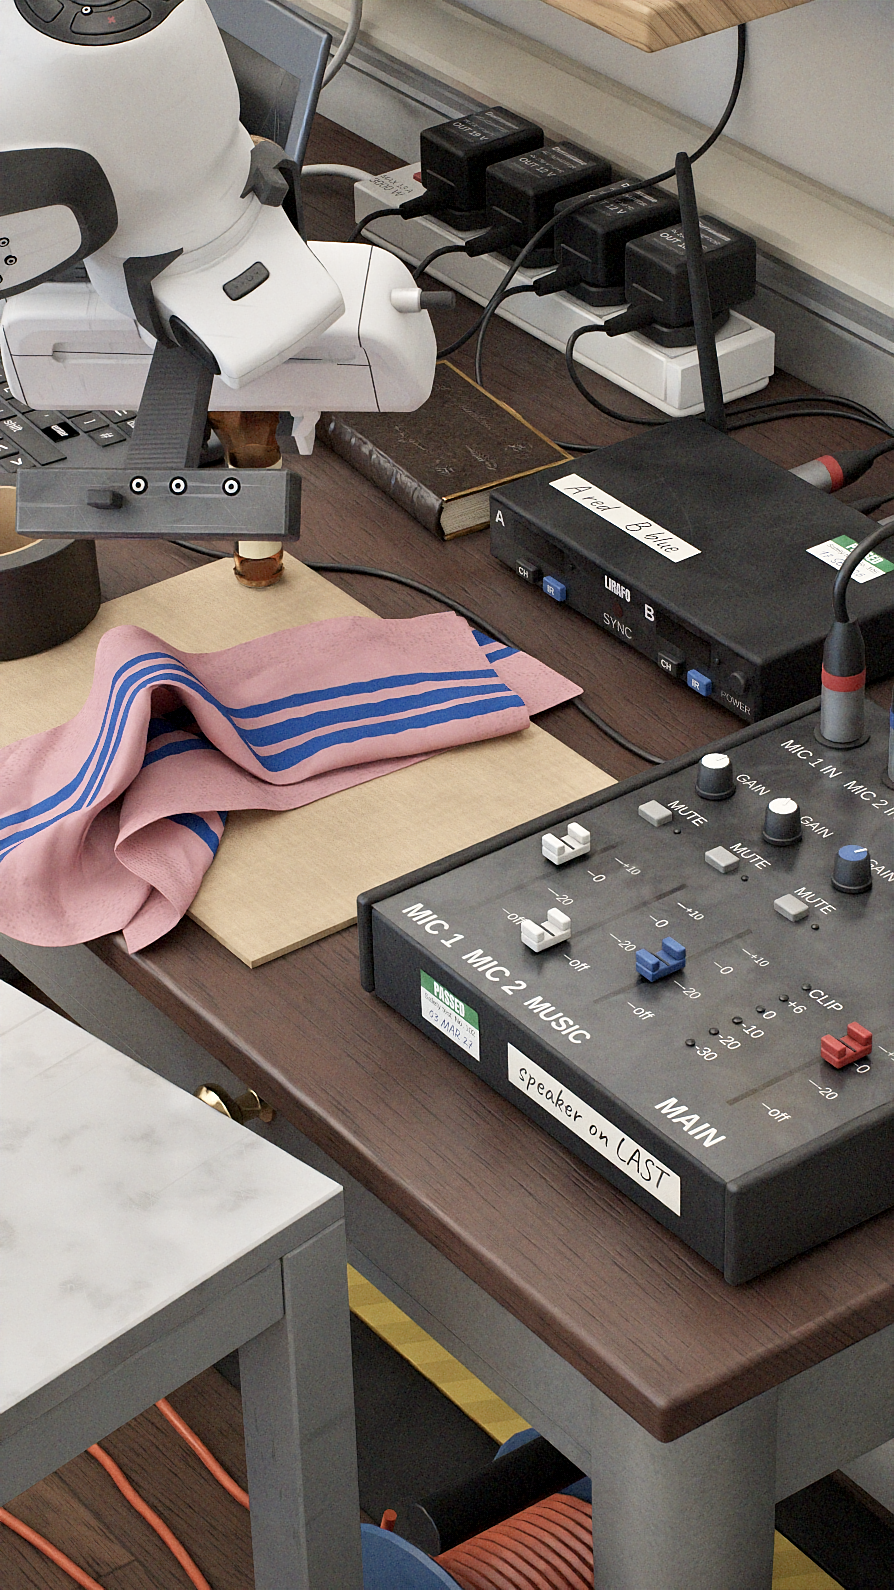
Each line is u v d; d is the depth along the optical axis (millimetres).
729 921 1662
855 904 1670
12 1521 2531
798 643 1862
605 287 2172
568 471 2005
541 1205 1590
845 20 2101
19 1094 1655
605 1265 1558
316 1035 1688
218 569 2008
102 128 1680
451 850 1793
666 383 2132
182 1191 1599
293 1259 1593
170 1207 1591
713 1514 1583
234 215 1753
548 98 2305
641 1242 1569
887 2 2068
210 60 1689
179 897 1745
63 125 1675
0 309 1863
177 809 1781
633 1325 1529
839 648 1747
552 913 1651
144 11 1657
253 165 1758
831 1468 1647
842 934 1653
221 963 1733
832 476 2025
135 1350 1540
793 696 1873
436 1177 1606
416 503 2037
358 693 1892
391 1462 2548
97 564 1976
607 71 2291
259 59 2068
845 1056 1574
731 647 1864
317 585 1992
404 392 1854
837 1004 1612
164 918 1755
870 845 1706
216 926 1749
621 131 2262
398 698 1887
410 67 2417
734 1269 1533
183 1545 2519
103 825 1804
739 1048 1590
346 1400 1656
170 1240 1574
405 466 2051
